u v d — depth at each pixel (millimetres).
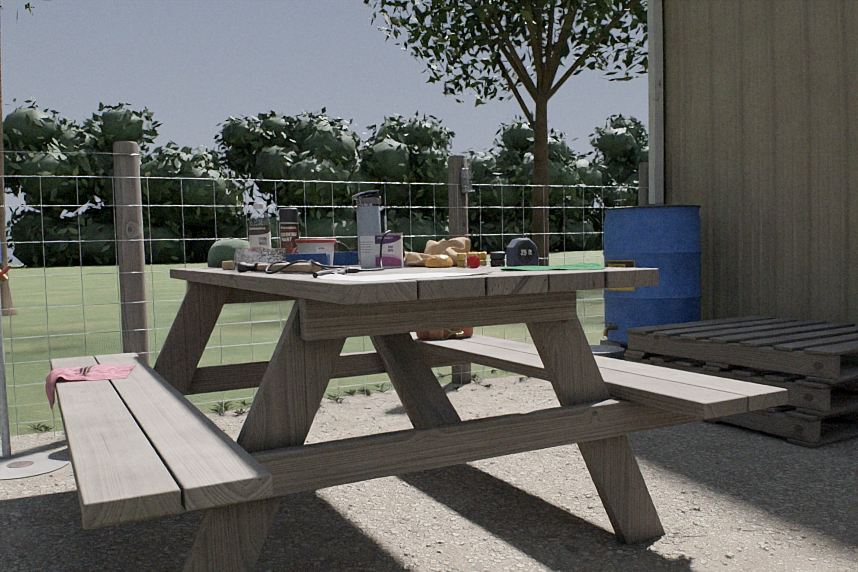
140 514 1167
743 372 3205
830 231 4049
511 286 1468
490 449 1771
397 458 1660
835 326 3699
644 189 5066
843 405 2986
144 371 2389
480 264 2135
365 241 2119
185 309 2603
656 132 4953
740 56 4495
